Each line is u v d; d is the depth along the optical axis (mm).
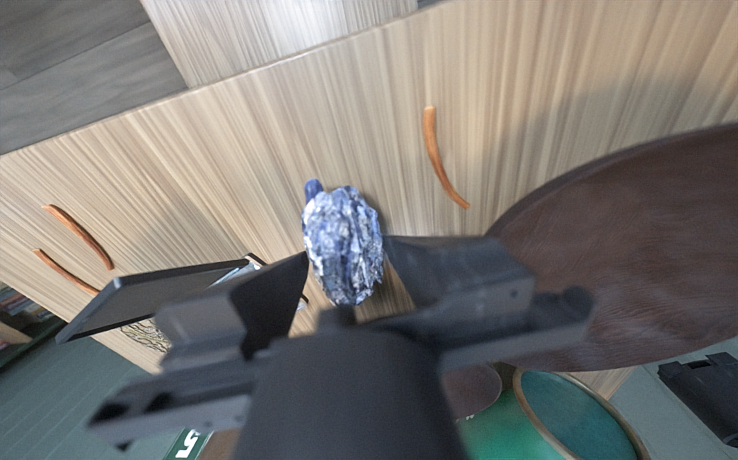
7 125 891
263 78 116
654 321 152
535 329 73
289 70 113
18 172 159
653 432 436
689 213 127
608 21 95
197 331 78
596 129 117
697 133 73
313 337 54
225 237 180
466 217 153
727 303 130
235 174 148
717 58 98
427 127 118
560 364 166
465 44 102
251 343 82
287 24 319
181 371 75
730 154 94
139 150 143
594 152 124
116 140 140
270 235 175
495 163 131
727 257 126
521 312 77
